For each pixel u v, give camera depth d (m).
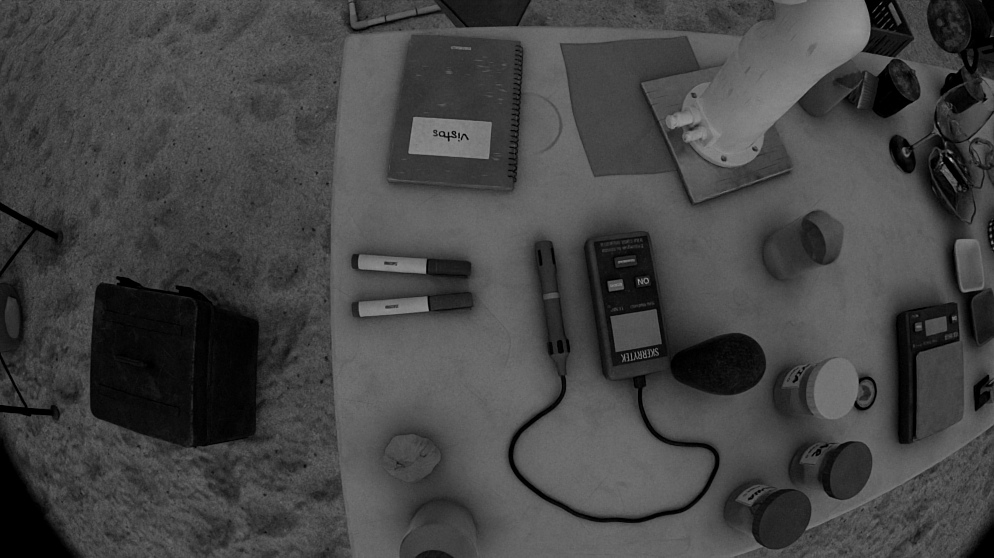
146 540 0.957
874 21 1.806
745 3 1.752
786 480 0.538
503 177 0.629
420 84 0.661
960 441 0.557
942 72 0.810
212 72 1.471
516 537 0.500
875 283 0.638
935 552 1.087
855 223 0.667
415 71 0.667
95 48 1.472
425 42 0.683
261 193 1.358
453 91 0.662
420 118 0.645
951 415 0.530
